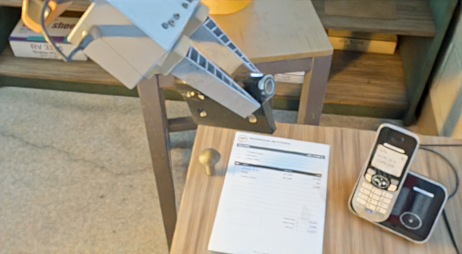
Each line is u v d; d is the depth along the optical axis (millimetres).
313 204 702
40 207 1579
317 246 657
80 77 1847
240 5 1055
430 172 742
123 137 1781
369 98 1780
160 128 1054
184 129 1658
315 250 653
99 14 389
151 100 992
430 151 768
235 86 466
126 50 406
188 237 666
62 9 475
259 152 766
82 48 381
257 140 782
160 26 403
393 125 595
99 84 1888
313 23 1030
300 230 674
